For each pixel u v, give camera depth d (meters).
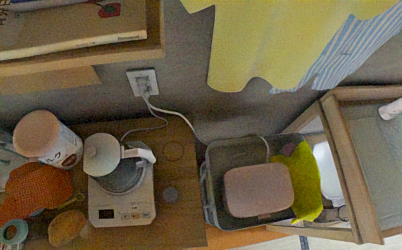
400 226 0.603
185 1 0.261
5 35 0.193
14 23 0.201
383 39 0.425
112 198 0.578
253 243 1.324
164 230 0.597
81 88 0.556
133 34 0.206
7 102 0.549
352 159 0.618
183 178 0.663
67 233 0.510
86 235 0.568
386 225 0.587
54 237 0.498
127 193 0.584
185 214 0.621
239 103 0.774
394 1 0.281
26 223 0.456
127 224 0.554
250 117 0.909
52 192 0.579
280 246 1.324
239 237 1.335
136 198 0.584
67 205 0.596
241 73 0.403
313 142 1.104
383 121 0.742
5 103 0.551
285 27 0.336
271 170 0.720
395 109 0.683
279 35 0.354
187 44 0.469
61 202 0.577
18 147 0.481
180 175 0.666
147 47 0.213
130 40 0.213
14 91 0.473
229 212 0.672
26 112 0.617
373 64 0.619
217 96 0.707
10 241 0.422
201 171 1.025
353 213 0.612
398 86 0.722
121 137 0.698
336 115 0.683
